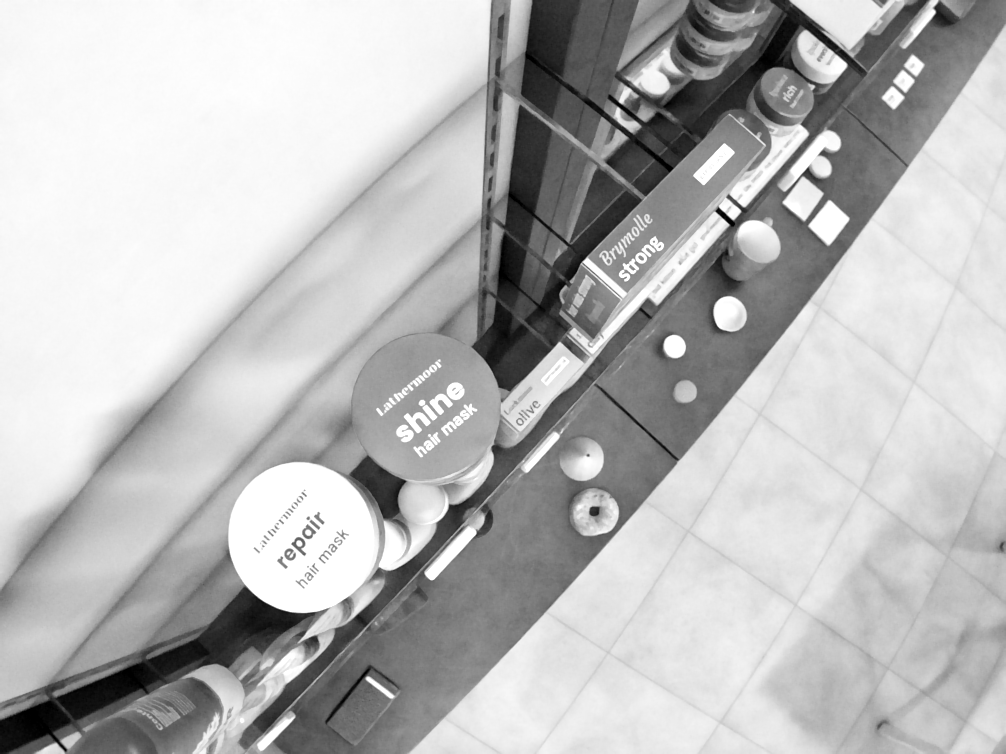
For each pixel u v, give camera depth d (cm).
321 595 38.3
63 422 37.3
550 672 209.1
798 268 138.4
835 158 143.5
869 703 210.9
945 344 233.4
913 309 234.9
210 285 41.4
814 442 224.8
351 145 42.8
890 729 202.3
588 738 206.1
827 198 141.6
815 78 63.9
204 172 32.7
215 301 43.3
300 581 38.4
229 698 39.7
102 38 21.2
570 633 211.4
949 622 216.6
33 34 18.5
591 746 205.6
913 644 214.8
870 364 230.4
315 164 41.0
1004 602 218.5
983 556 221.0
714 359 134.3
